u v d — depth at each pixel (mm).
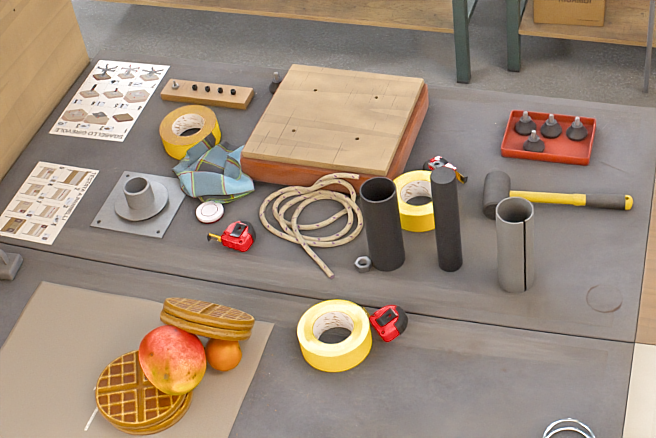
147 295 2036
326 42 4134
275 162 2242
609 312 2005
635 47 4087
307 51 4089
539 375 1891
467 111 2481
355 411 1829
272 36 4171
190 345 1780
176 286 2056
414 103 2397
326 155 2238
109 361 1903
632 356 1923
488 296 2040
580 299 2032
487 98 2518
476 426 1805
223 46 4122
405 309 2015
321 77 2461
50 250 2128
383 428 1801
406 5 3889
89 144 2396
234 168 2298
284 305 2021
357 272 2090
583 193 2263
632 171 2315
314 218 2209
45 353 1912
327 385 1873
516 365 1909
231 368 1873
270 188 2281
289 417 1817
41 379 1863
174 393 1744
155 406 1784
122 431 1774
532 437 1786
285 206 2216
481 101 2510
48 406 1815
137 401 1790
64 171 2321
